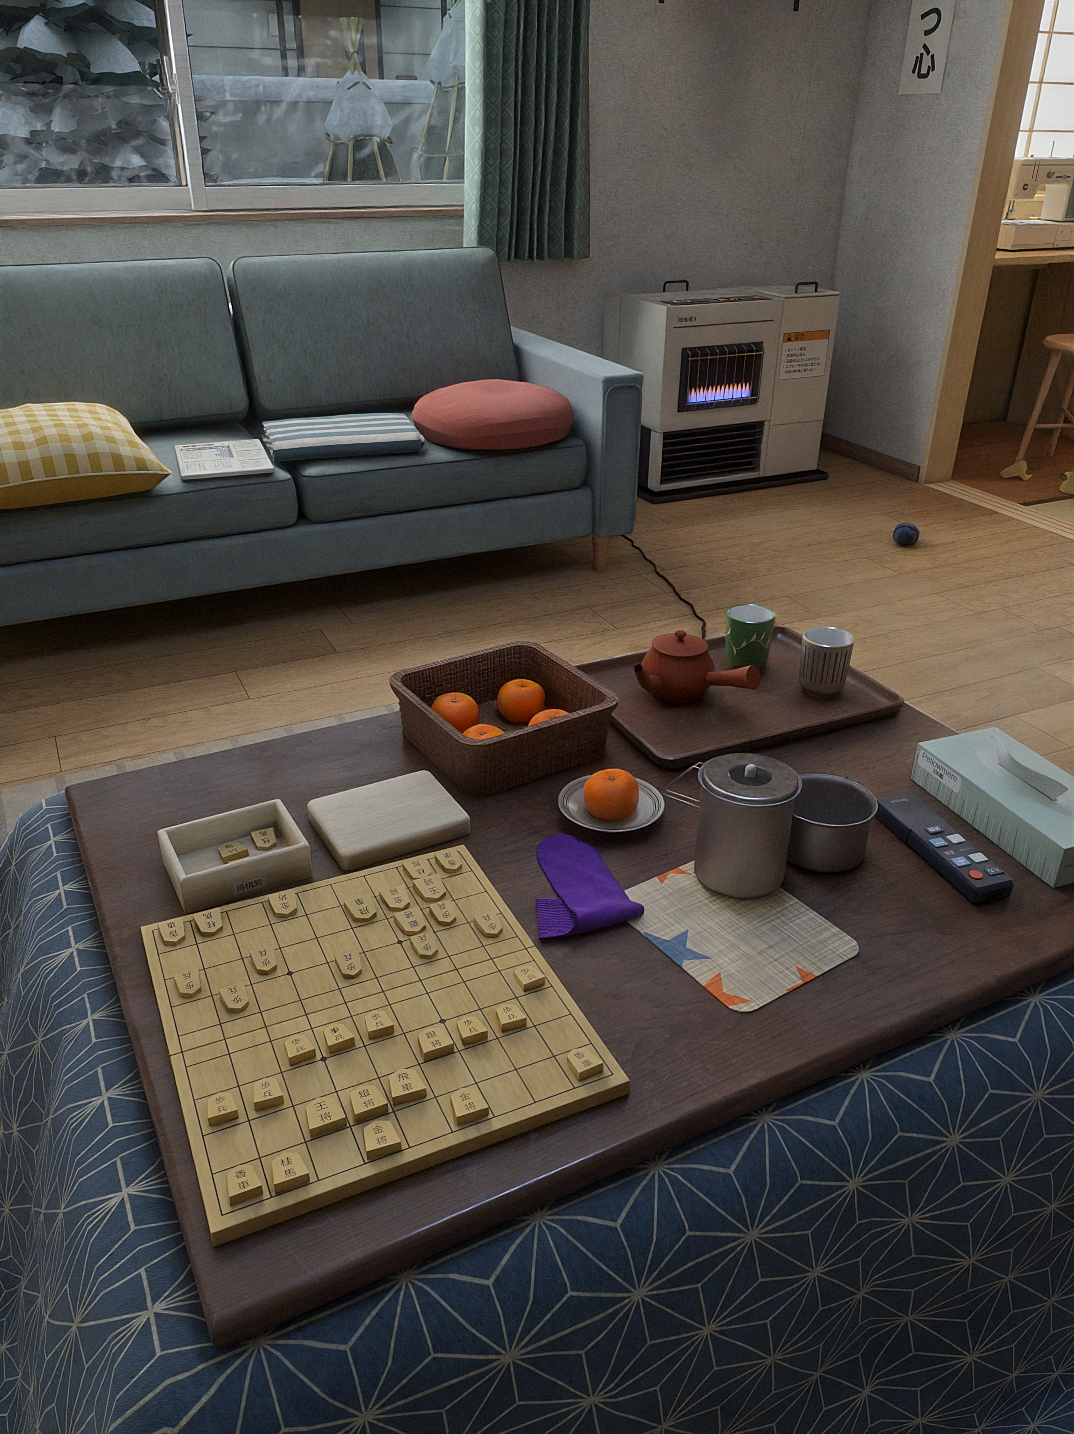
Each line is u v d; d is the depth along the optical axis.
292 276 2.827
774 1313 0.860
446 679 1.414
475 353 3.027
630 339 3.551
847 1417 0.930
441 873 1.108
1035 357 4.466
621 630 2.689
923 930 1.058
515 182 3.264
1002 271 4.333
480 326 3.032
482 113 3.076
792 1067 0.903
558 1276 0.783
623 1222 0.816
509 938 1.020
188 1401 0.694
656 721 1.412
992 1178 0.947
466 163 3.174
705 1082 0.887
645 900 1.094
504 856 1.160
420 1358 0.741
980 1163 0.941
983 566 3.102
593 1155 0.824
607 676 1.527
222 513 2.476
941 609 2.822
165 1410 0.692
